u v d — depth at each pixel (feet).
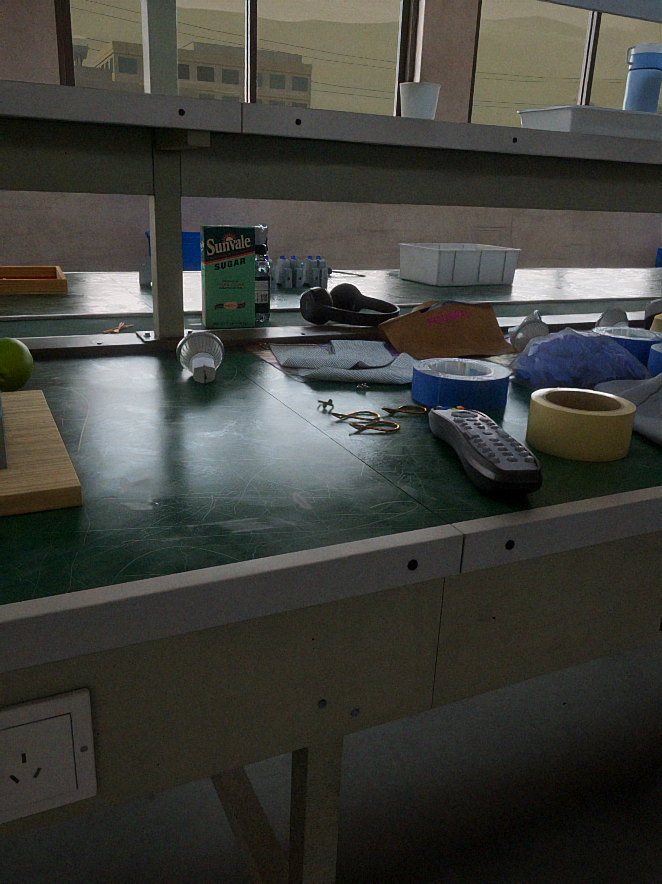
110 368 3.303
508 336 4.448
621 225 19.139
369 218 16.024
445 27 15.426
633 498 2.103
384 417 2.767
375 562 1.743
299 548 1.738
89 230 13.675
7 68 12.351
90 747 1.611
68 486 1.882
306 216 15.396
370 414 2.796
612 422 2.361
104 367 3.316
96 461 2.215
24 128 3.198
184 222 14.367
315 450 2.389
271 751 1.873
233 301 4.280
